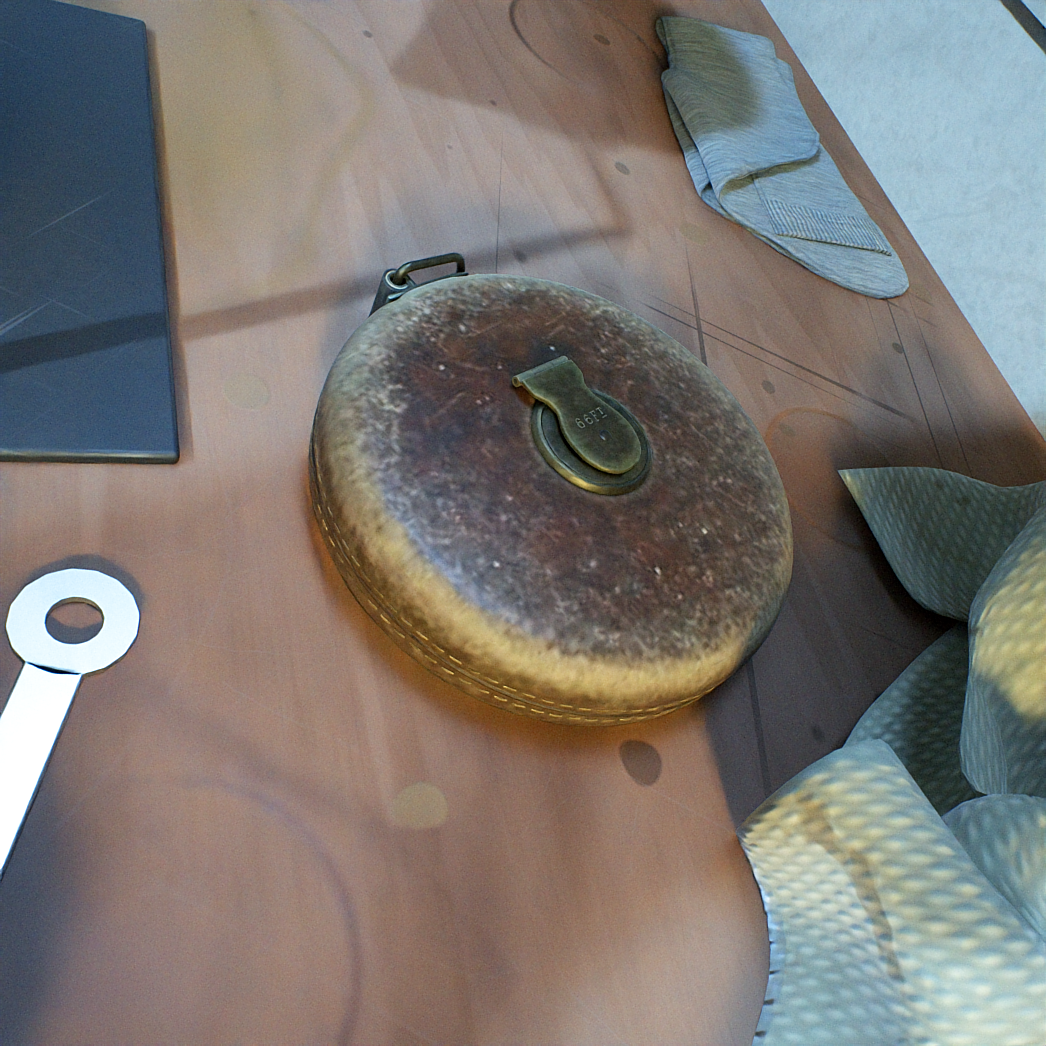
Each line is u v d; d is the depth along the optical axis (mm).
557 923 171
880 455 296
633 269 299
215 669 172
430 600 170
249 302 225
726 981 178
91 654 163
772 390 292
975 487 284
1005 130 368
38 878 143
